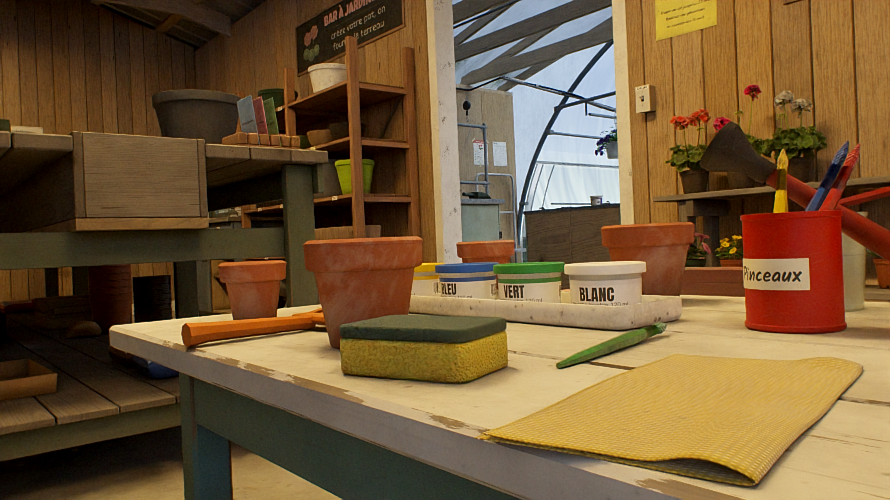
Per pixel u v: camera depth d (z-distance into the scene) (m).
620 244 0.789
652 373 0.385
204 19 6.379
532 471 0.270
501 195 7.743
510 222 7.825
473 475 0.298
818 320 0.520
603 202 8.872
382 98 4.459
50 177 1.868
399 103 4.427
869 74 2.304
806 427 0.270
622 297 0.614
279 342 0.597
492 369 0.417
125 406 1.733
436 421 0.320
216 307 5.745
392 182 4.519
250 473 1.815
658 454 0.240
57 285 5.382
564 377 0.397
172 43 7.184
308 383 0.420
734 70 2.671
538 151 7.602
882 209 2.288
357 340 0.426
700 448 0.233
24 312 4.920
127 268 3.397
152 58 7.050
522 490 0.275
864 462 0.234
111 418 1.739
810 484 0.216
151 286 2.754
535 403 0.337
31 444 1.625
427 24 4.159
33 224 2.121
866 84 2.312
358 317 0.529
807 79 2.460
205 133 2.287
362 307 0.527
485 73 7.204
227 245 1.944
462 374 0.389
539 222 6.455
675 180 2.888
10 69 6.246
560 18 5.420
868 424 0.278
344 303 0.529
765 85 2.578
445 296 0.778
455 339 0.389
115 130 6.805
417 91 4.272
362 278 0.523
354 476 0.497
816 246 0.520
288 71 4.615
